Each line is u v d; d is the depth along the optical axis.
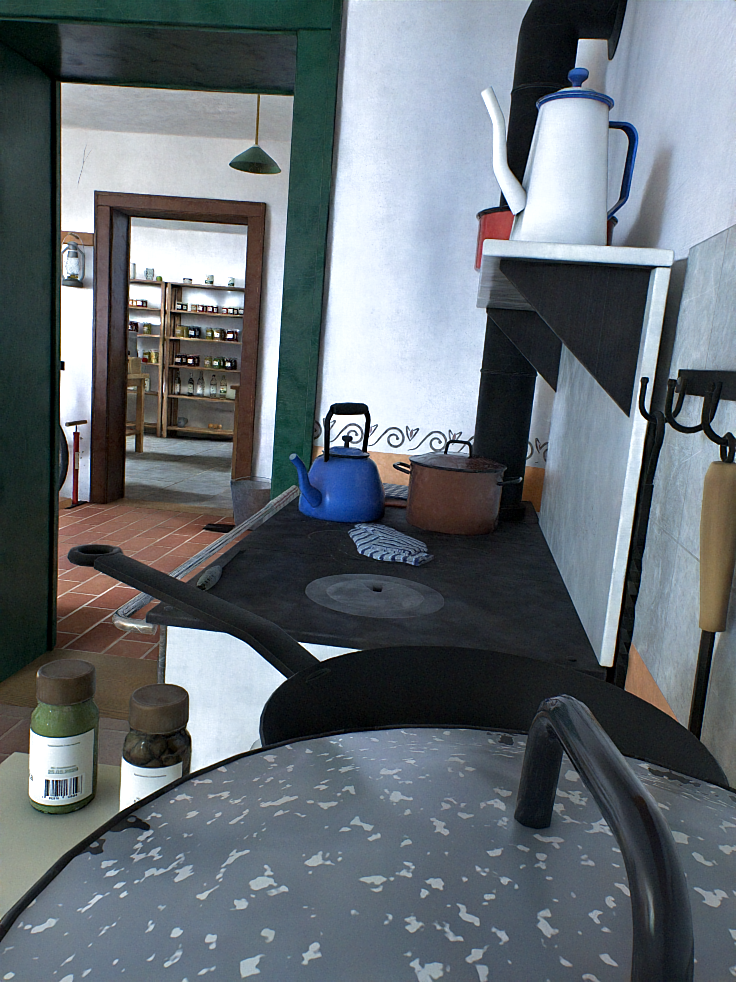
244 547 1.359
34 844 0.509
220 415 9.289
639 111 1.292
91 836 0.157
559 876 0.132
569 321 0.911
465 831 0.144
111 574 0.525
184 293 9.108
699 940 0.121
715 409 0.685
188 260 9.039
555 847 0.141
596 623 0.991
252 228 4.868
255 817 0.151
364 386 2.109
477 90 1.954
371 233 2.042
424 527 1.606
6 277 2.350
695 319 0.800
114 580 3.687
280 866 0.132
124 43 2.152
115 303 5.142
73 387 5.212
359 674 0.465
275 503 1.857
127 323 5.321
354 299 2.075
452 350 2.063
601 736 0.120
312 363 2.088
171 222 8.548
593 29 1.635
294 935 0.117
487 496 1.590
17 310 2.421
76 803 0.541
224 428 9.309
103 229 4.991
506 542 1.566
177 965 0.114
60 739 0.527
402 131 1.992
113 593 3.501
